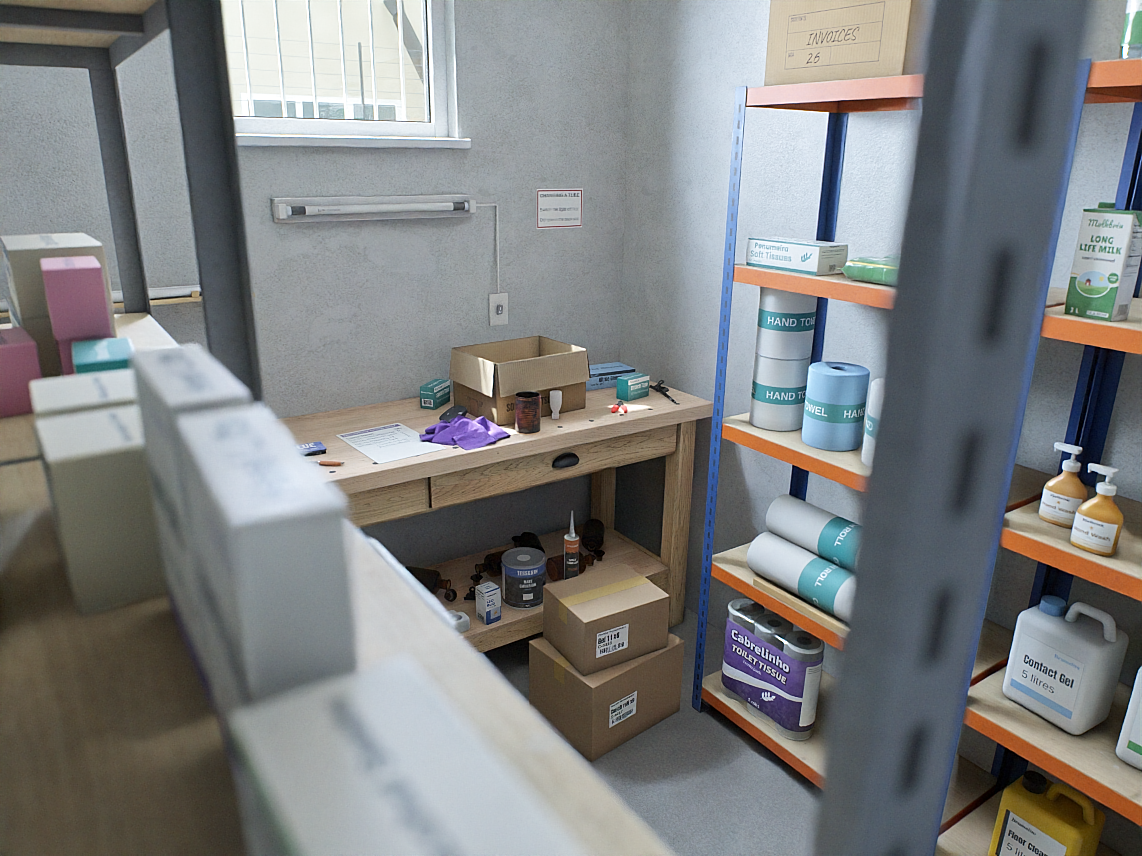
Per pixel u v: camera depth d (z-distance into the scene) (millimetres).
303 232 2472
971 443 172
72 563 472
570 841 191
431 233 2703
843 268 1901
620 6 2865
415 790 205
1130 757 1599
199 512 306
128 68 2108
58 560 550
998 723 1734
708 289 2807
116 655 446
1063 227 1823
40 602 498
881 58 1738
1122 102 1679
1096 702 1674
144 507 488
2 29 1098
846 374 2016
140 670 433
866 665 229
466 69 2617
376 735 225
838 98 1799
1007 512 1756
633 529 3418
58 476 455
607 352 3254
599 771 2341
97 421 518
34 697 410
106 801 344
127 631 469
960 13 177
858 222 2267
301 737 223
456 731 227
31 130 2029
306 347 2573
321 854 186
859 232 2270
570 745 2443
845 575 2103
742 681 2443
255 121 2371
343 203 2477
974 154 146
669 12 2735
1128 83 1333
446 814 198
